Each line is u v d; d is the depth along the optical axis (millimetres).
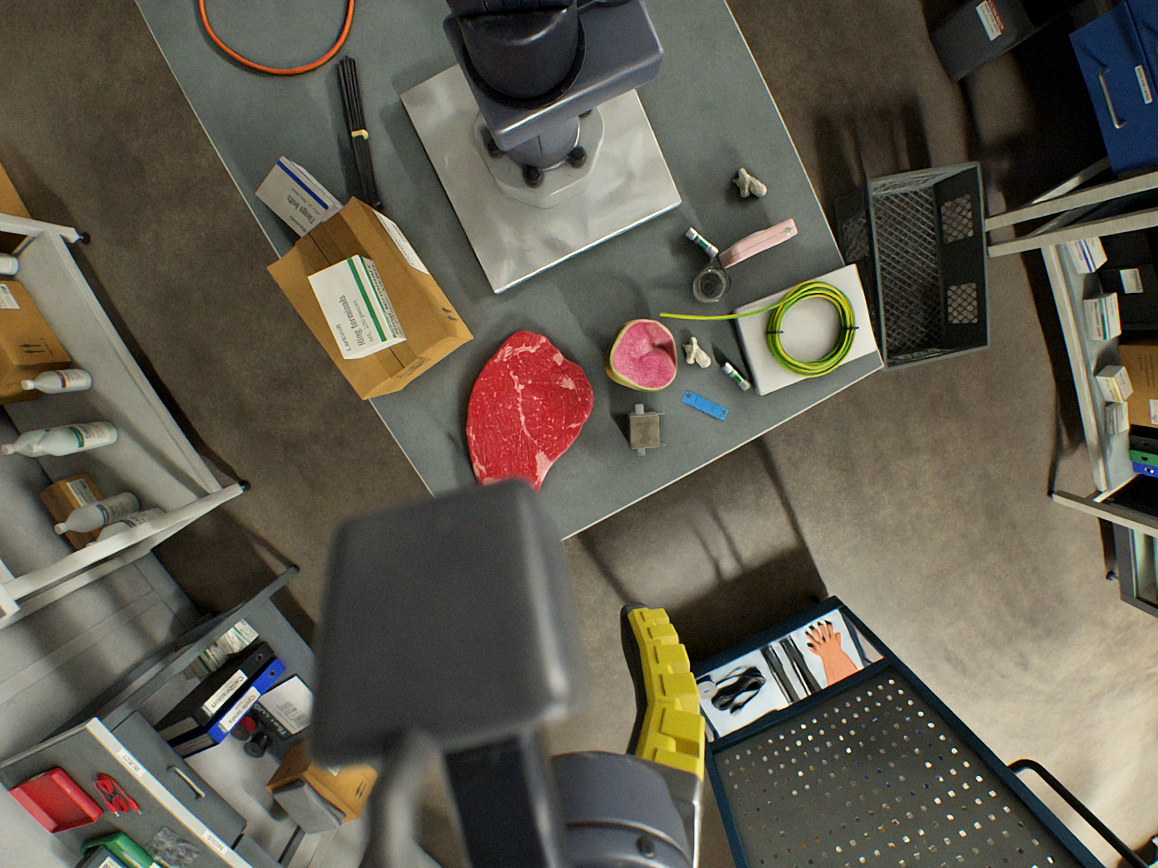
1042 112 1201
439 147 503
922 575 1542
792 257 553
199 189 1215
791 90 1191
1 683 892
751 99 511
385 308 432
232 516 1443
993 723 1729
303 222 491
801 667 1309
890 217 1267
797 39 1160
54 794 759
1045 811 646
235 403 1358
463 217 521
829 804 893
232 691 1144
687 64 502
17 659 954
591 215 523
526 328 567
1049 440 1438
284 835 1353
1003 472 1460
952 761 832
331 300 416
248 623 1311
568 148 449
